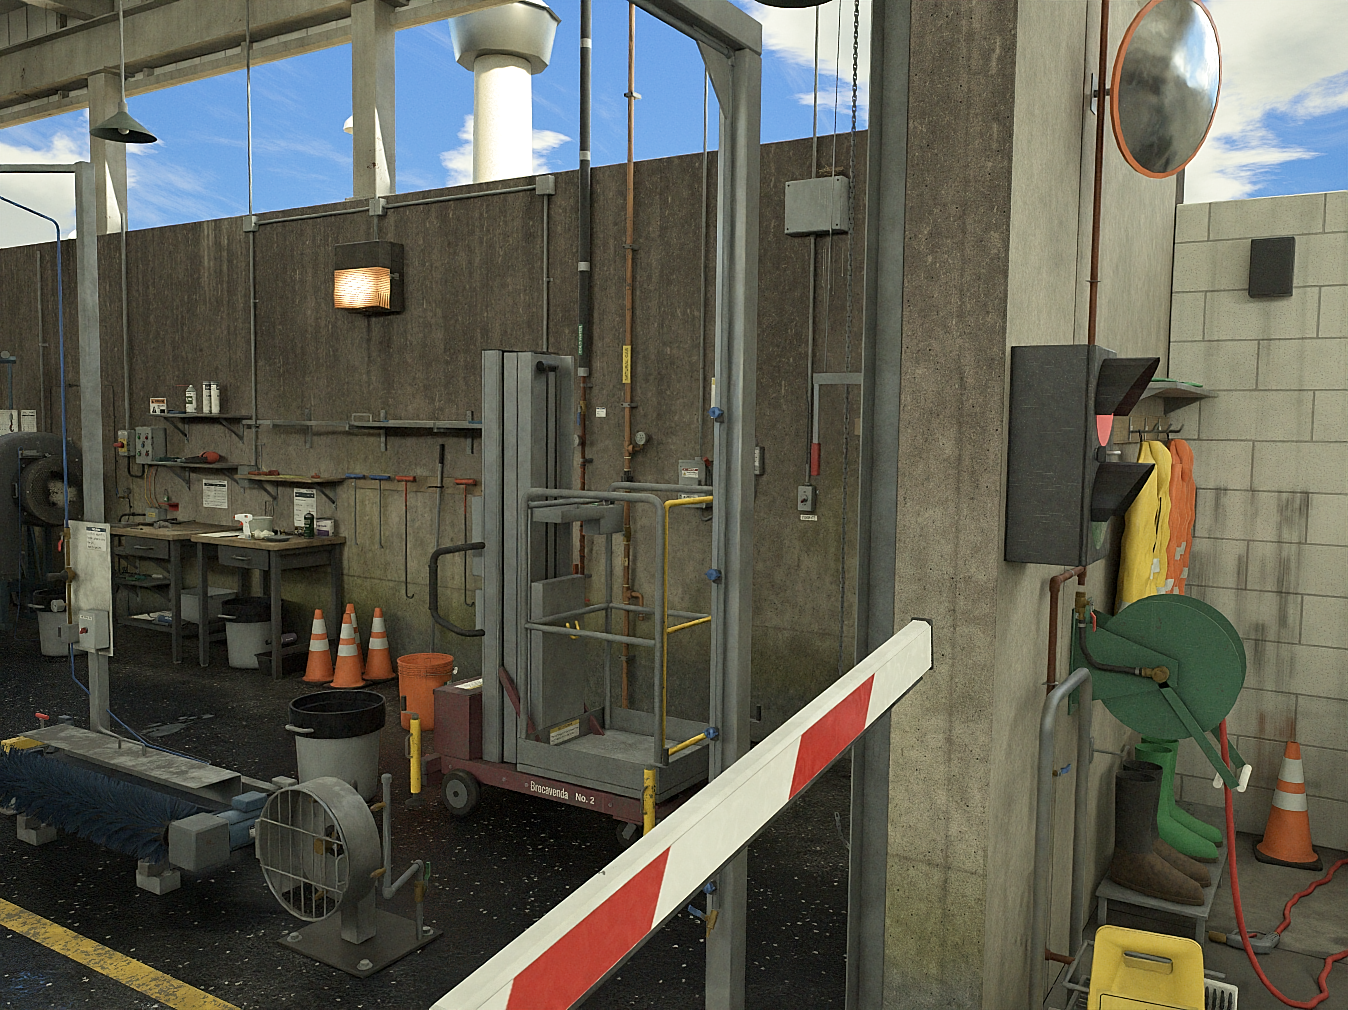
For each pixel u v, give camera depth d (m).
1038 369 2.491
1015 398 2.522
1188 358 4.545
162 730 5.814
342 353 7.221
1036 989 2.711
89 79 8.617
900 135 2.684
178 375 8.169
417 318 6.845
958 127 2.505
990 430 2.507
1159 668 3.080
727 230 2.671
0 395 9.522
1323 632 4.345
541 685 4.552
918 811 2.652
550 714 4.609
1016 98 2.454
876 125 2.678
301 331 7.421
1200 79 2.953
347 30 7.260
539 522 4.671
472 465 6.675
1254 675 4.484
